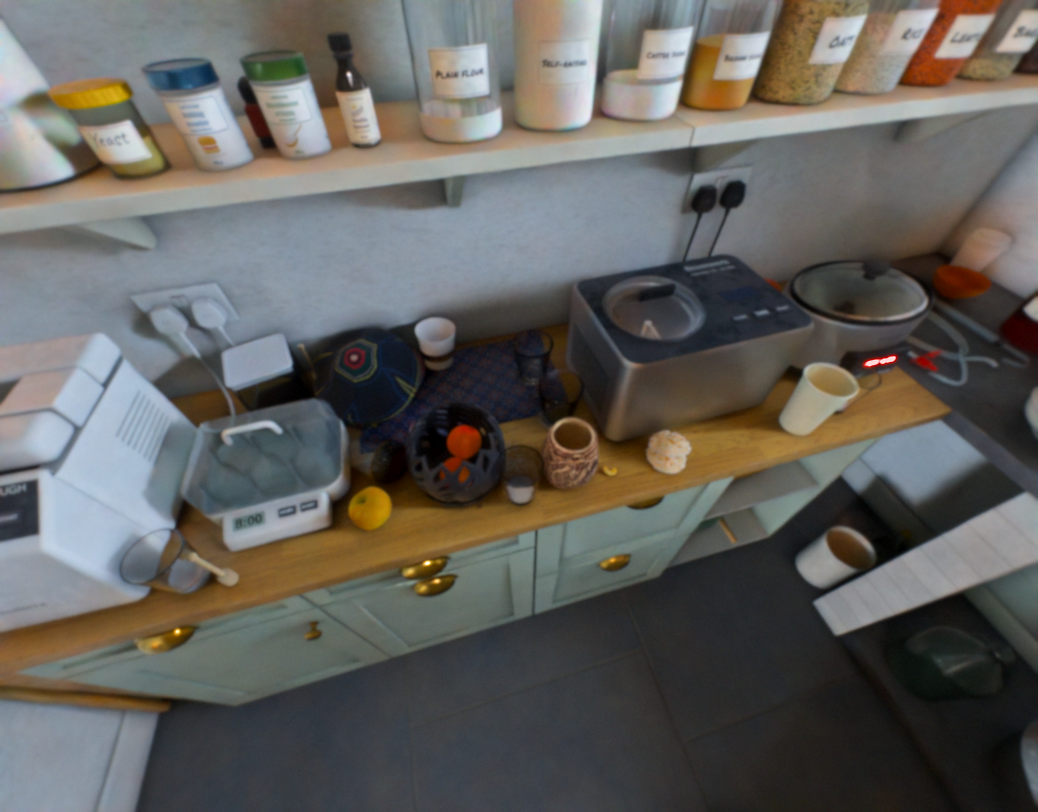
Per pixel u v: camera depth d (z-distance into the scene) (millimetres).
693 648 1366
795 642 1371
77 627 630
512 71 665
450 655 1367
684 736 1218
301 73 440
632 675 1320
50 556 523
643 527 1018
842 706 1257
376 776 1174
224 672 987
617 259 992
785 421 841
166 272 749
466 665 1347
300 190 472
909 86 646
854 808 1112
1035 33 610
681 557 1447
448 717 1259
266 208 715
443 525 727
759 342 704
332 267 823
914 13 543
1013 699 1221
